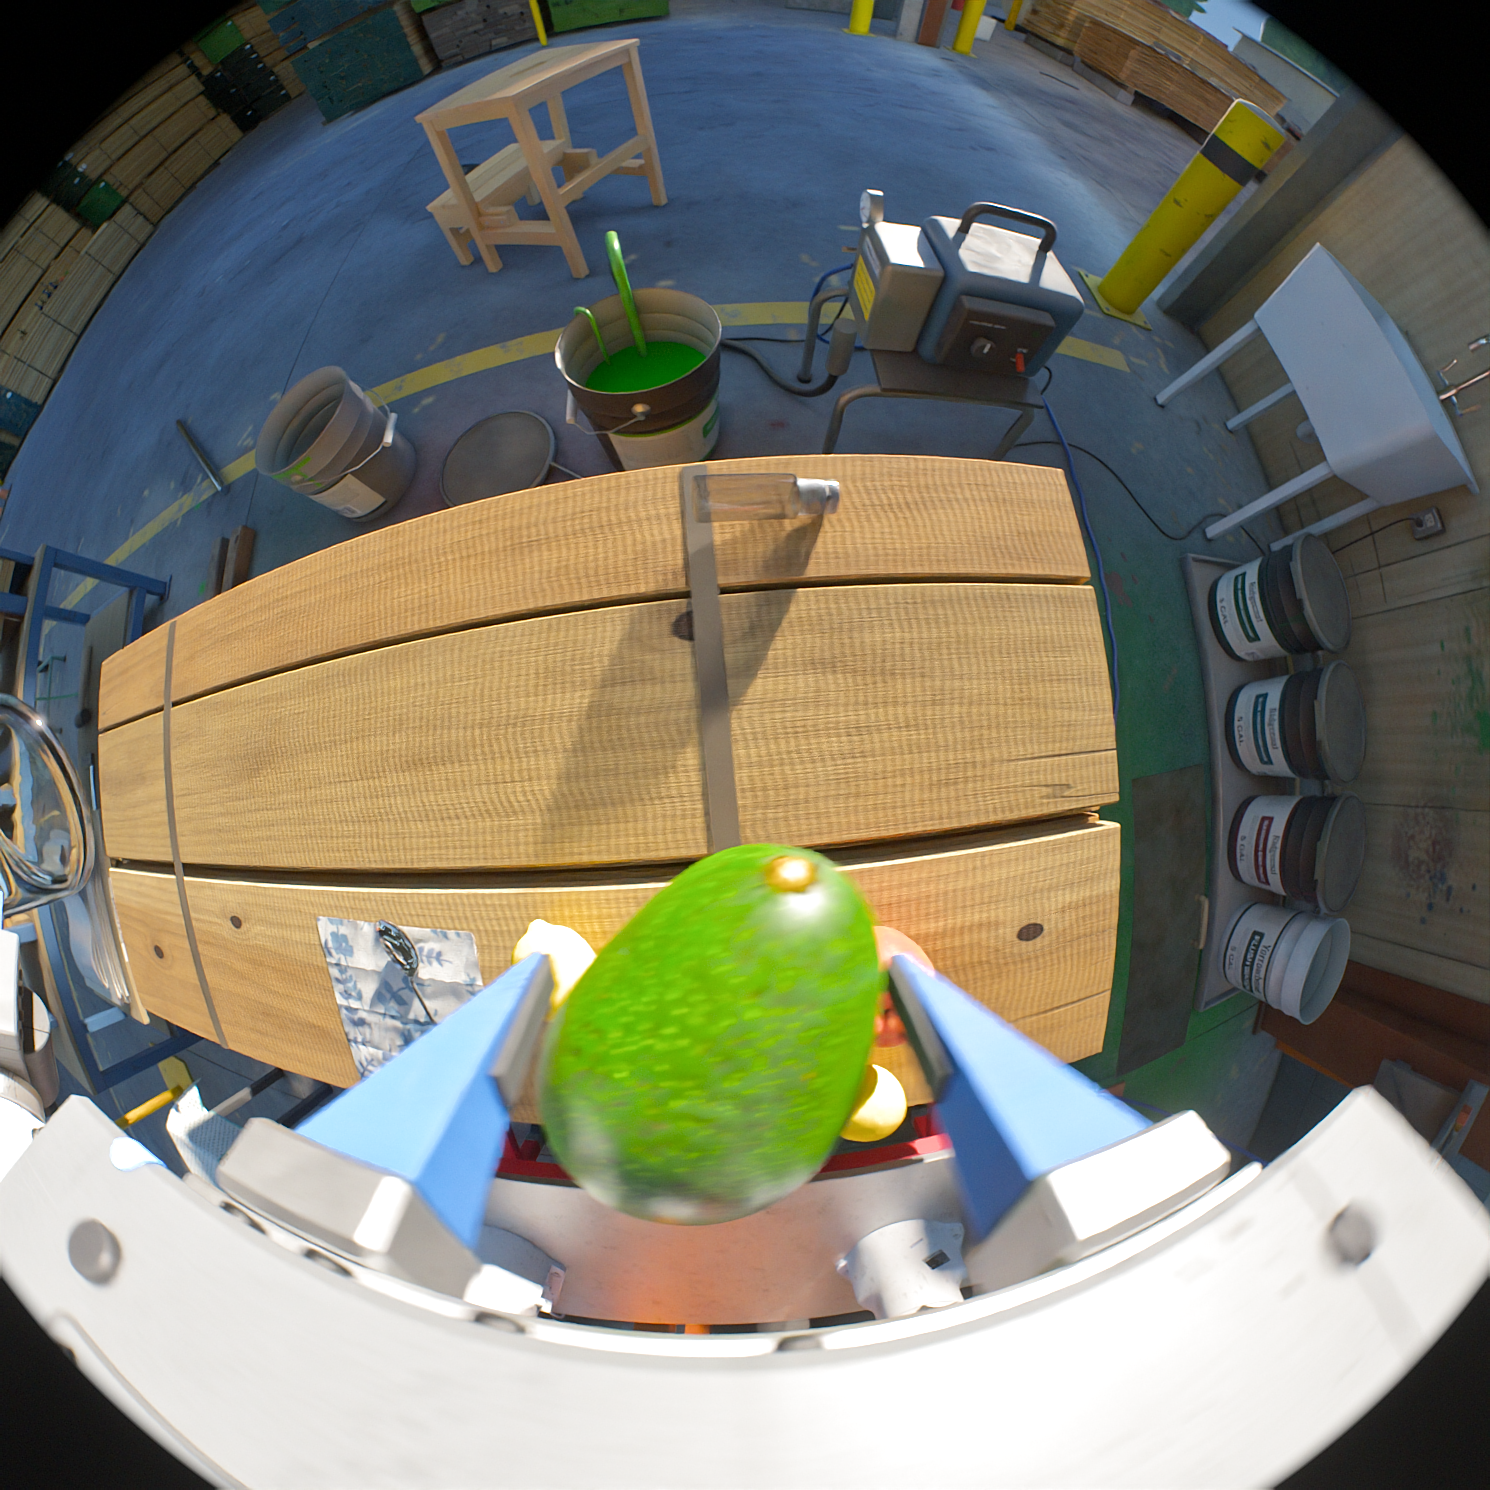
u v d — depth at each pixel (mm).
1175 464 1057
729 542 346
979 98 1092
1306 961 694
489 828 344
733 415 1051
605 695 345
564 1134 73
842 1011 73
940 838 379
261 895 342
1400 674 674
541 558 346
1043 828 375
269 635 344
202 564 1041
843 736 345
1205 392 1064
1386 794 756
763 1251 472
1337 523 738
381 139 1077
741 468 347
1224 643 1016
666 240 1058
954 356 640
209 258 1065
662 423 808
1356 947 813
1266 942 854
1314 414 513
